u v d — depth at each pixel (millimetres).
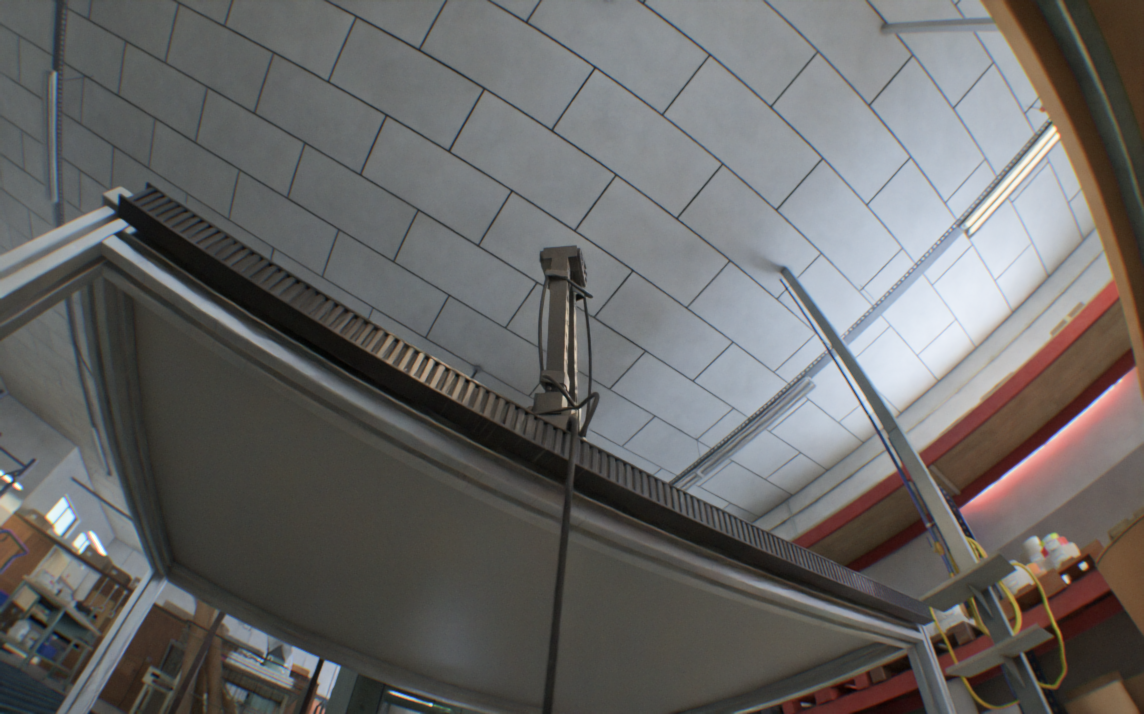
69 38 2586
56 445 6449
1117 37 285
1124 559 678
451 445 462
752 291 4015
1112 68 282
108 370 432
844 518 3607
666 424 4996
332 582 789
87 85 2891
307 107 3223
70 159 3336
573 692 1095
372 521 630
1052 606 1772
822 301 4012
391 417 439
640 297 4132
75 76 2818
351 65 3035
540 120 3290
